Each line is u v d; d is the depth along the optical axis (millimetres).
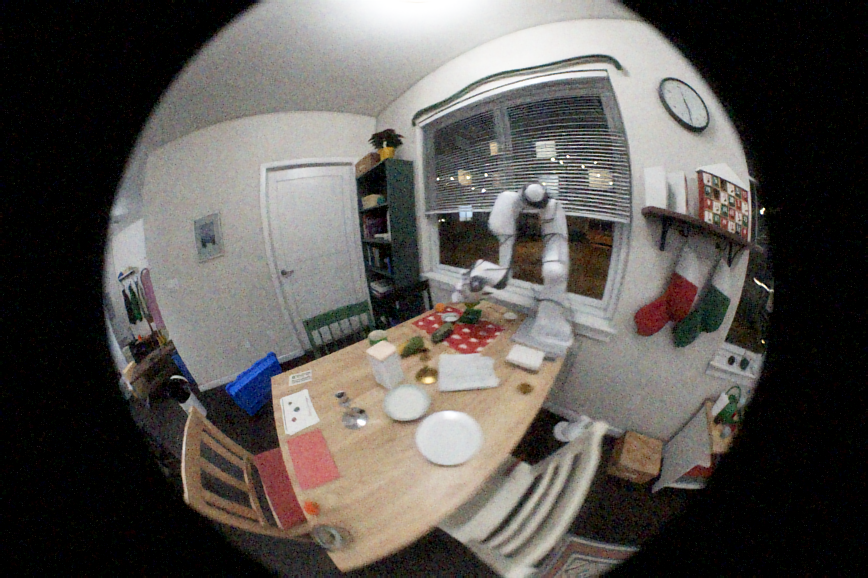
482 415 483
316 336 1898
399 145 1357
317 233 1709
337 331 2087
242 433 624
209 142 482
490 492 382
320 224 1707
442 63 827
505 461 500
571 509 105
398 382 629
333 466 293
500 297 1182
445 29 442
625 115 329
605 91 375
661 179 293
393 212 1437
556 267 626
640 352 568
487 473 302
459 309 1166
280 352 1540
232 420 674
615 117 410
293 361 1609
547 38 306
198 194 606
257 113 731
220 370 970
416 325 1011
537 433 909
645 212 420
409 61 779
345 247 1973
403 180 1417
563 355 663
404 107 1301
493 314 1081
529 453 783
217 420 570
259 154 968
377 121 1662
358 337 2133
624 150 467
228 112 444
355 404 521
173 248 493
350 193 1837
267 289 1380
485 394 562
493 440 395
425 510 214
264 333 1394
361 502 214
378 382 625
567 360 927
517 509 444
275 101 726
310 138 1273
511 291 1242
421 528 166
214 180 703
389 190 1359
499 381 610
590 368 813
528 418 443
